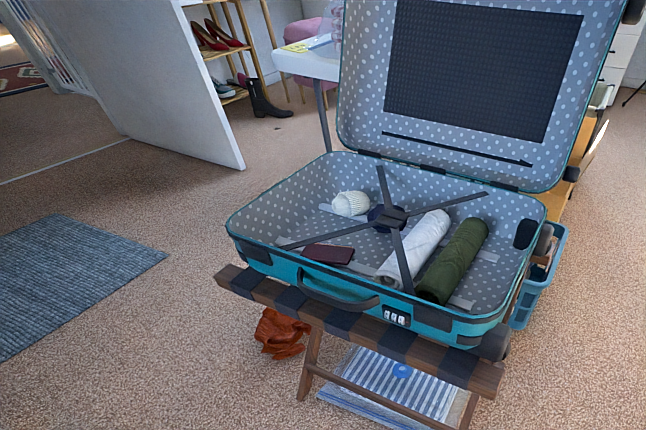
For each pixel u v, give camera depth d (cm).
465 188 73.9
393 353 58.5
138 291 134.8
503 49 70.6
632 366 116.6
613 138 233.3
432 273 59.4
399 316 53.9
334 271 54.4
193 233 159.0
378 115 84.7
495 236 76.0
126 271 141.0
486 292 64.9
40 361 113.8
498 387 54.2
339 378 99.6
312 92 280.8
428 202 80.3
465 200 70.0
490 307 62.5
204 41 226.1
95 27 168.5
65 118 233.7
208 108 173.4
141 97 188.0
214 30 230.5
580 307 133.5
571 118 70.4
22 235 153.9
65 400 105.2
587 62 66.5
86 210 168.4
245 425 101.0
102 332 121.7
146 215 167.2
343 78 76.6
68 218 162.8
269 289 66.9
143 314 127.3
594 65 65.7
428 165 74.6
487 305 62.8
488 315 48.8
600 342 122.9
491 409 105.7
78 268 141.5
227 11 238.5
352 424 101.8
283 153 211.7
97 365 113.1
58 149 206.3
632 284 142.3
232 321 126.0
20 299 130.1
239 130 231.5
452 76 75.7
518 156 76.3
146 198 176.6
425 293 59.4
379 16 77.2
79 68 195.8
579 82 68.0
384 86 81.8
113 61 178.6
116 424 100.6
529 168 76.3
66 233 155.8
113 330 122.4
